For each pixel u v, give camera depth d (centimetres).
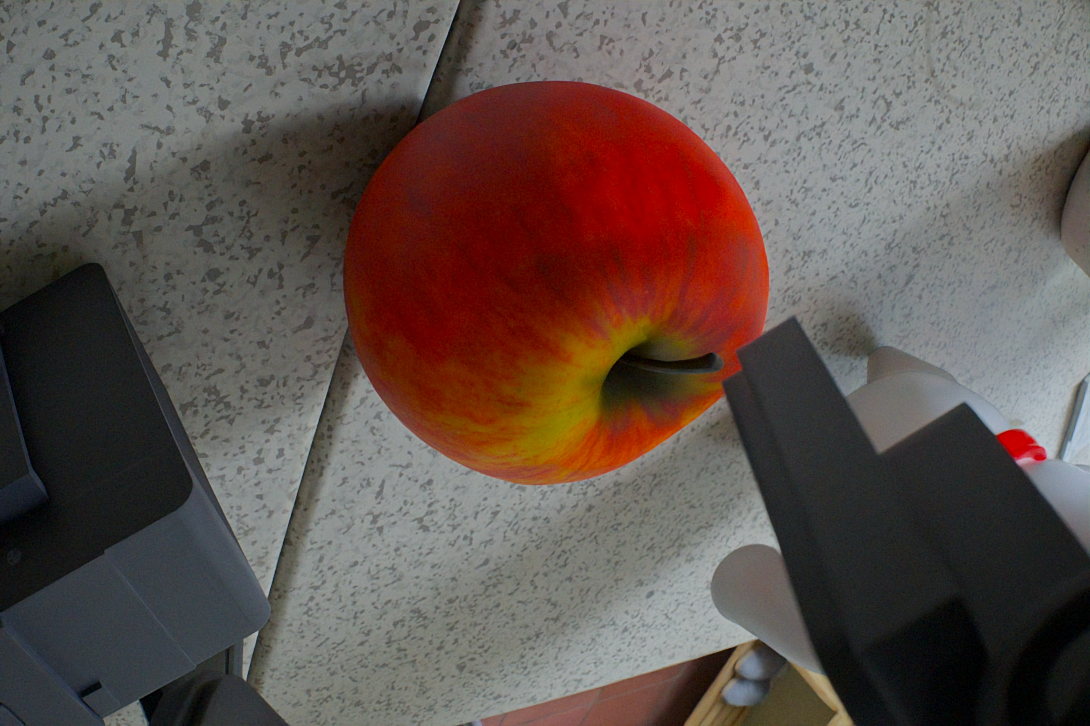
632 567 34.5
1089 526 26.2
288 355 21.3
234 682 8.8
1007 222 35.0
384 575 27.5
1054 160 34.4
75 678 14.2
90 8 14.6
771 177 26.3
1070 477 27.7
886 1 24.7
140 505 13.7
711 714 278.6
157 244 18.0
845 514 5.2
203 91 16.7
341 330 21.8
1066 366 47.0
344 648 28.5
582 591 33.7
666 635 39.2
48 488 14.0
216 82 16.8
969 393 30.9
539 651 34.6
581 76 21.1
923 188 30.6
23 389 15.4
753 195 26.4
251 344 20.6
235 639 15.8
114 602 13.8
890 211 30.3
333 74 18.0
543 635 34.1
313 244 20.0
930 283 34.3
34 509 13.8
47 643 13.5
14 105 14.8
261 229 19.1
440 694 32.9
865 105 26.7
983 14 27.1
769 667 262.9
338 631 27.9
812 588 5.1
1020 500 5.6
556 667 36.0
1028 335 41.9
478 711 34.9
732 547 37.7
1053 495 27.1
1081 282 42.2
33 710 13.7
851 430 5.8
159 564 14.0
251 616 15.7
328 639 27.8
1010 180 33.4
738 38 22.8
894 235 31.2
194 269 18.8
